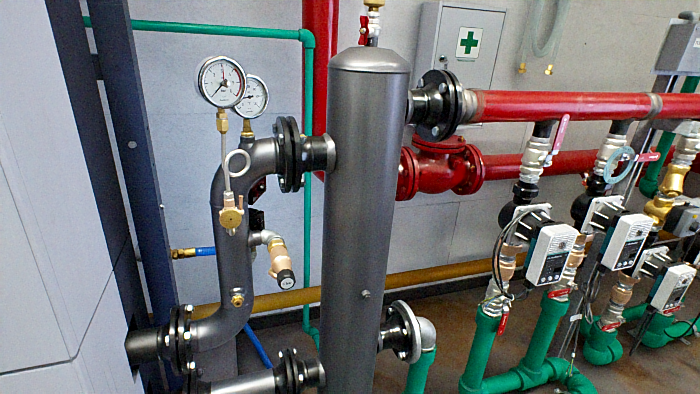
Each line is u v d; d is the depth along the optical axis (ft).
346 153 2.372
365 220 2.547
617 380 5.027
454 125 2.494
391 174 2.492
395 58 2.213
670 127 3.631
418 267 6.131
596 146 6.323
